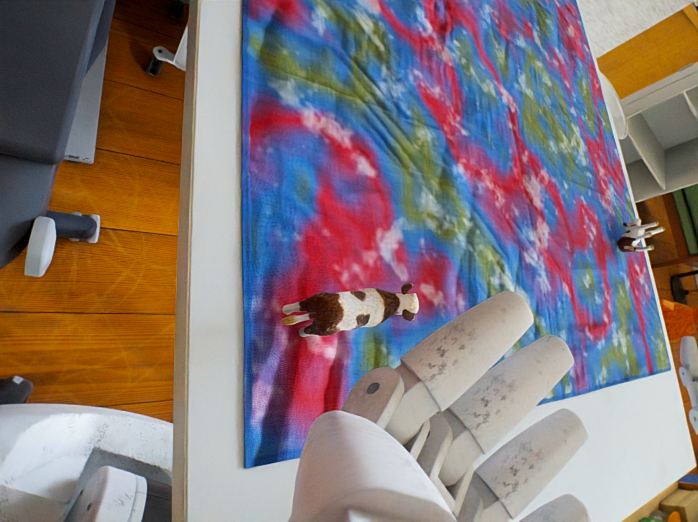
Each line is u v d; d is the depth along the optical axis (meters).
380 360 0.245
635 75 1.519
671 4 1.129
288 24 0.269
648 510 1.679
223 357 0.194
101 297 0.804
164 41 1.015
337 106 0.276
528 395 0.096
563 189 0.446
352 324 0.196
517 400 0.095
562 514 0.102
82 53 0.184
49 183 0.174
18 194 0.163
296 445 0.203
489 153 0.373
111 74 0.919
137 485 0.421
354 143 0.277
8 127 0.161
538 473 0.098
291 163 0.243
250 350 0.201
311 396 0.214
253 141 0.232
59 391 0.728
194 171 0.208
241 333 0.202
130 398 0.791
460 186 0.335
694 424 0.336
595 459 0.358
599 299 0.433
